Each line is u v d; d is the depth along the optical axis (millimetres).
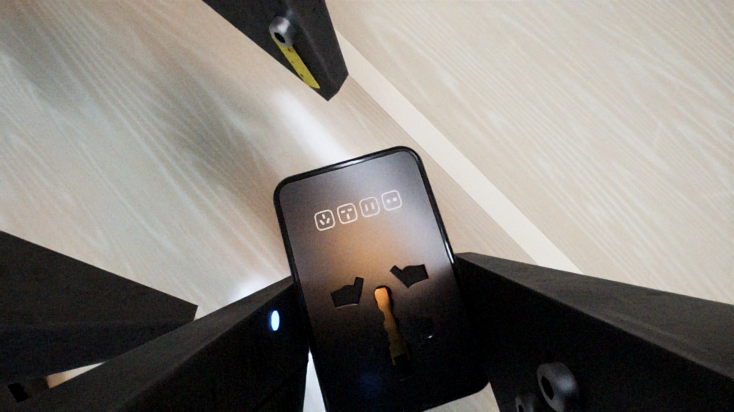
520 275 58
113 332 55
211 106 152
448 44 159
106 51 156
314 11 63
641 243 142
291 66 81
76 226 140
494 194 145
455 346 82
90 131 148
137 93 152
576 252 141
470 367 81
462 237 142
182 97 152
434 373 80
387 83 155
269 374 61
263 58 156
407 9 163
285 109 152
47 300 50
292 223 87
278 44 73
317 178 89
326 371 80
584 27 162
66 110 150
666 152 150
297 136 149
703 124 153
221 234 141
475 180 146
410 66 157
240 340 51
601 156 150
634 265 141
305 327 83
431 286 84
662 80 157
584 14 164
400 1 163
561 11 164
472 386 80
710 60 160
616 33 162
